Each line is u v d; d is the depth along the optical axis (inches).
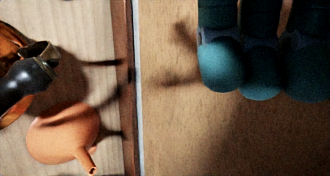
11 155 10.36
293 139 5.90
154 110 11.42
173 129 10.42
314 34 2.55
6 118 7.09
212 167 8.83
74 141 10.39
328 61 2.44
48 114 10.98
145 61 10.96
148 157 13.36
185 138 9.82
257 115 6.60
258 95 2.73
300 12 2.61
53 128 10.61
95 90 13.15
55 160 11.10
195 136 9.22
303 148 5.74
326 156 5.35
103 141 14.74
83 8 11.23
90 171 9.14
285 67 2.74
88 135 11.36
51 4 10.00
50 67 4.41
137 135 14.64
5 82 3.98
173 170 11.34
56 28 10.45
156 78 10.53
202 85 8.16
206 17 2.62
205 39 2.66
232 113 7.34
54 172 12.42
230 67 2.45
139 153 15.55
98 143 14.44
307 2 2.52
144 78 11.45
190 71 8.50
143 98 12.06
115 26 12.36
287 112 5.85
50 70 4.43
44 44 6.13
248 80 2.72
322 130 5.28
